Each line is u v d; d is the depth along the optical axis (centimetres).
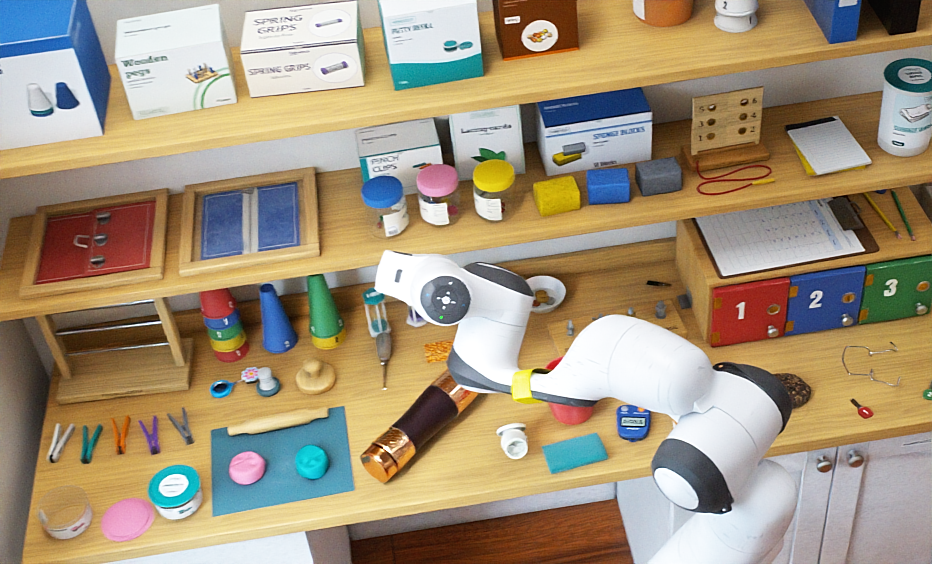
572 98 237.1
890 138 232.9
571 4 208.4
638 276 267.2
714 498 158.6
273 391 249.4
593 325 169.4
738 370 165.4
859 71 246.4
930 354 244.6
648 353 162.2
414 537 319.9
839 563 261.3
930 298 248.9
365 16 223.8
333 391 249.8
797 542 254.2
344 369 254.0
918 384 239.3
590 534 316.3
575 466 230.6
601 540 314.8
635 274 267.7
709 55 210.2
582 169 238.4
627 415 237.2
